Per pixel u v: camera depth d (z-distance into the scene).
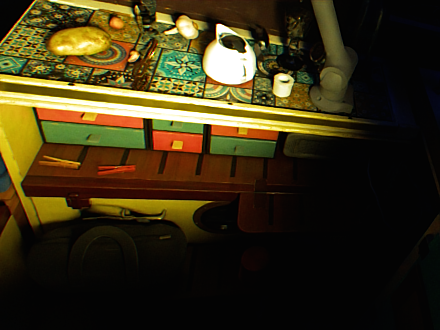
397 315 1.062
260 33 1.000
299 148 1.192
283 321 1.396
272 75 1.010
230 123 0.914
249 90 0.943
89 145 0.993
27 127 0.877
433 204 1.214
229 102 0.875
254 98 0.932
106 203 1.003
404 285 1.043
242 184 1.091
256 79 0.978
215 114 0.874
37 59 0.779
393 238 1.557
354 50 0.998
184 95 0.858
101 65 0.827
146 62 0.877
